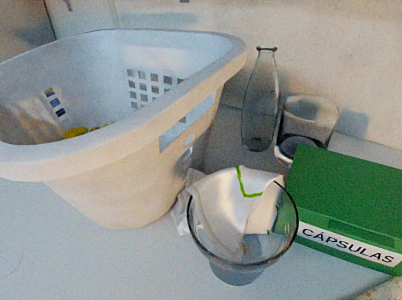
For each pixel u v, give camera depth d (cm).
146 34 39.8
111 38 44.9
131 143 14.8
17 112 37.9
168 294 24.1
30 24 71.4
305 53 39.8
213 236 23.1
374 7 29.5
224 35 32.1
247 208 24.1
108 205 22.8
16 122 37.5
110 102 51.3
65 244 29.5
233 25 44.0
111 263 27.2
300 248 27.1
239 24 43.3
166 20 51.7
